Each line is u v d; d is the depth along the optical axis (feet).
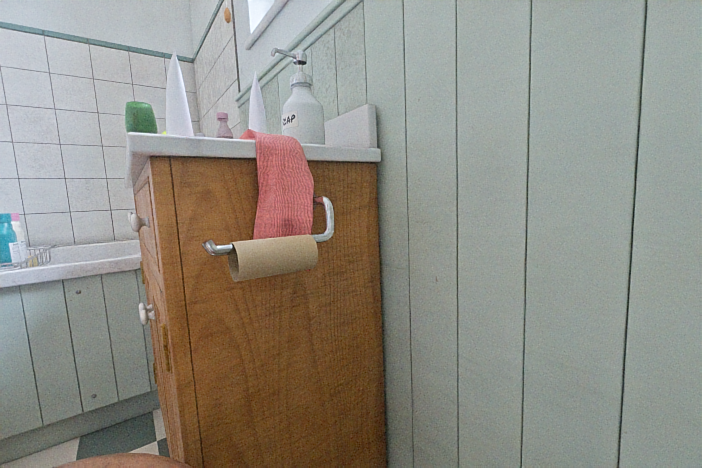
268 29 3.050
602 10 0.986
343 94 2.114
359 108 1.850
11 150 4.434
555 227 1.157
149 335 3.580
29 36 4.453
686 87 0.861
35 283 3.014
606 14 0.979
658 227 0.935
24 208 4.548
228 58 4.013
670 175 0.903
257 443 1.572
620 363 1.043
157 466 1.075
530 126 1.191
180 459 1.579
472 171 1.406
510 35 1.216
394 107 1.747
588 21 1.017
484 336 1.443
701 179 0.856
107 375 3.385
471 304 1.481
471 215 1.433
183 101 1.644
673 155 0.894
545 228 1.185
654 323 0.964
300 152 1.488
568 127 1.092
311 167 1.632
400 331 1.898
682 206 0.890
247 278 1.186
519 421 1.349
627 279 1.007
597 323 1.083
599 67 1.006
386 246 1.921
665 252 0.928
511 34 1.212
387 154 1.830
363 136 1.846
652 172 0.933
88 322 3.262
